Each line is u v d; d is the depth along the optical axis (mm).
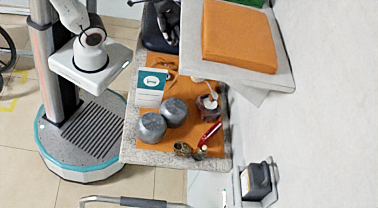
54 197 1764
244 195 822
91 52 1268
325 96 637
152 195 1932
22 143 1911
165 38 1308
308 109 699
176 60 1405
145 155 1092
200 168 1119
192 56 744
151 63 1359
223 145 1191
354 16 557
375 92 484
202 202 1512
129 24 2783
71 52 1378
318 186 614
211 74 725
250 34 800
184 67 715
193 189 1744
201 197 1545
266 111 931
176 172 2068
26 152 1883
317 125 653
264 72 764
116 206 1833
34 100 2126
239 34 787
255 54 751
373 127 480
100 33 1206
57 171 1726
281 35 888
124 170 1988
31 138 1950
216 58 733
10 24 2512
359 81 530
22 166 1821
